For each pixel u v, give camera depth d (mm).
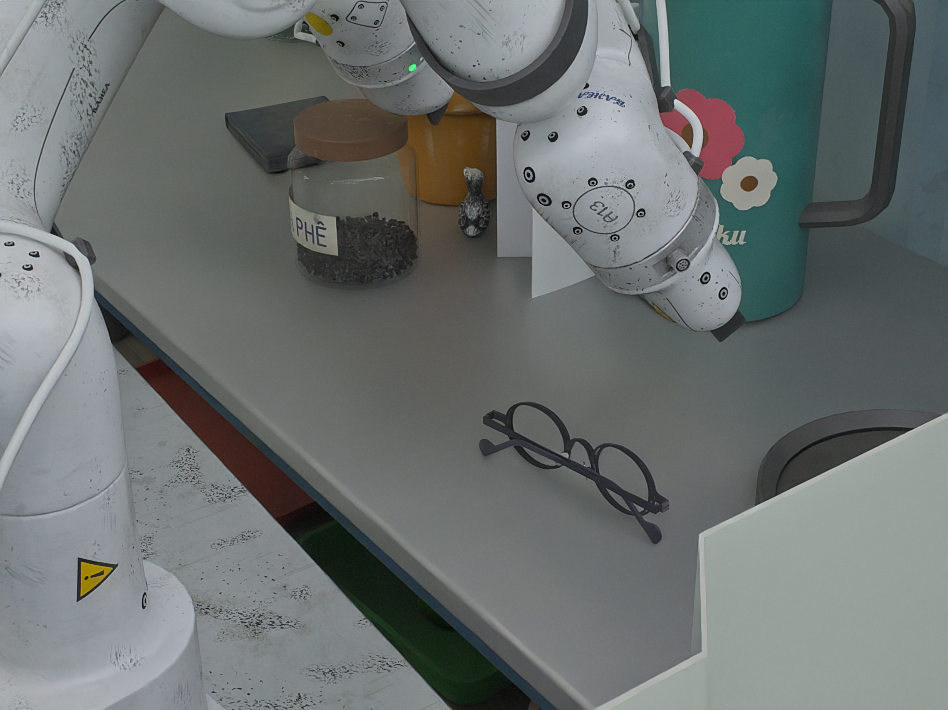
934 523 311
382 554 993
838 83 1383
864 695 323
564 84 765
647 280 862
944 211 1358
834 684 314
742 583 280
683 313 888
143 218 1296
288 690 878
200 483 1047
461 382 1073
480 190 1250
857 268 1204
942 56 1290
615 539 923
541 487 968
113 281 1204
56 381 685
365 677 886
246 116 1429
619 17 853
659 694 239
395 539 931
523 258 1226
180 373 1188
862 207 1085
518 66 752
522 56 749
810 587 294
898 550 307
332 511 1036
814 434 980
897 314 1143
